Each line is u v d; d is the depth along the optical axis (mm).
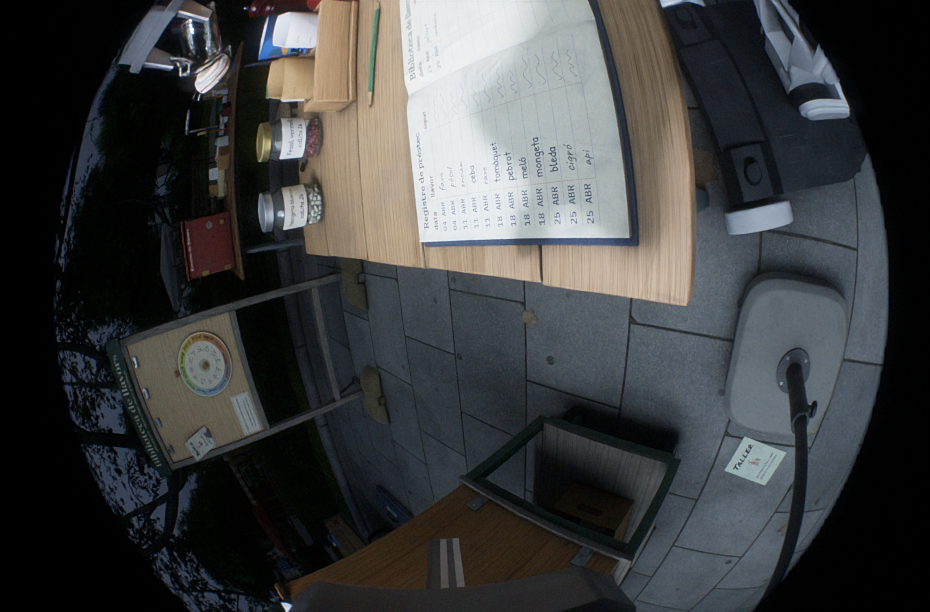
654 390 941
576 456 924
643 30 156
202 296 37537
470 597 74
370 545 574
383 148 376
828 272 462
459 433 1721
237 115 1224
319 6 331
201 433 1430
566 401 1197
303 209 493
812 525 332
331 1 332
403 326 1854
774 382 549
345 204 469
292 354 3573
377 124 376
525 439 933
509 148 248
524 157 241
